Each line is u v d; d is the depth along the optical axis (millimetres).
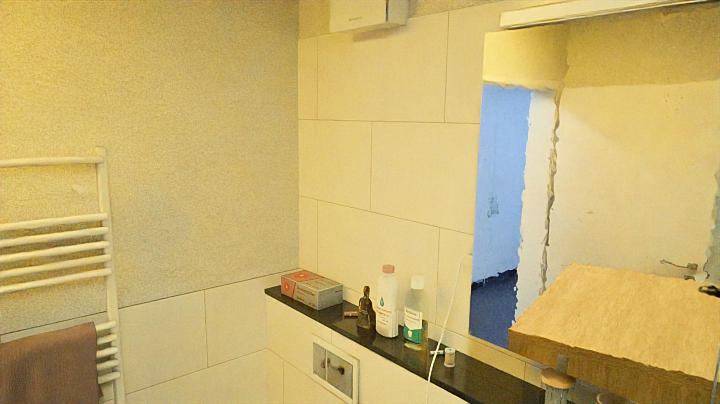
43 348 1370
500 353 1322
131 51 1502
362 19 1453
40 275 1428
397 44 1489
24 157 1362
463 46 1310
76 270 1488
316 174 1873
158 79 1565
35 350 1358
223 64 1698
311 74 1832
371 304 1574
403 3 1432
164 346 1694
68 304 1487
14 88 1325
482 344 1364
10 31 1302
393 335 1505
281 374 1908
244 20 1725
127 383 1629
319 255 1913
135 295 1614
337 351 1580
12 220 1365
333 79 1737
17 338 1405
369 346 1471
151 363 1672
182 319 1723
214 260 1780
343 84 1699
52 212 1425
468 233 1362
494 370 1322
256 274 1903
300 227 1994
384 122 1566
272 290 1907
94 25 1428
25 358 1345
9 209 1356
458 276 1286
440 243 1442
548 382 1096
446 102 1372
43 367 1374
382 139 1581
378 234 1642
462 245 1382
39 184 1395
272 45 1810
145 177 1582
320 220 1884
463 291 1396
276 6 1798
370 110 1610
